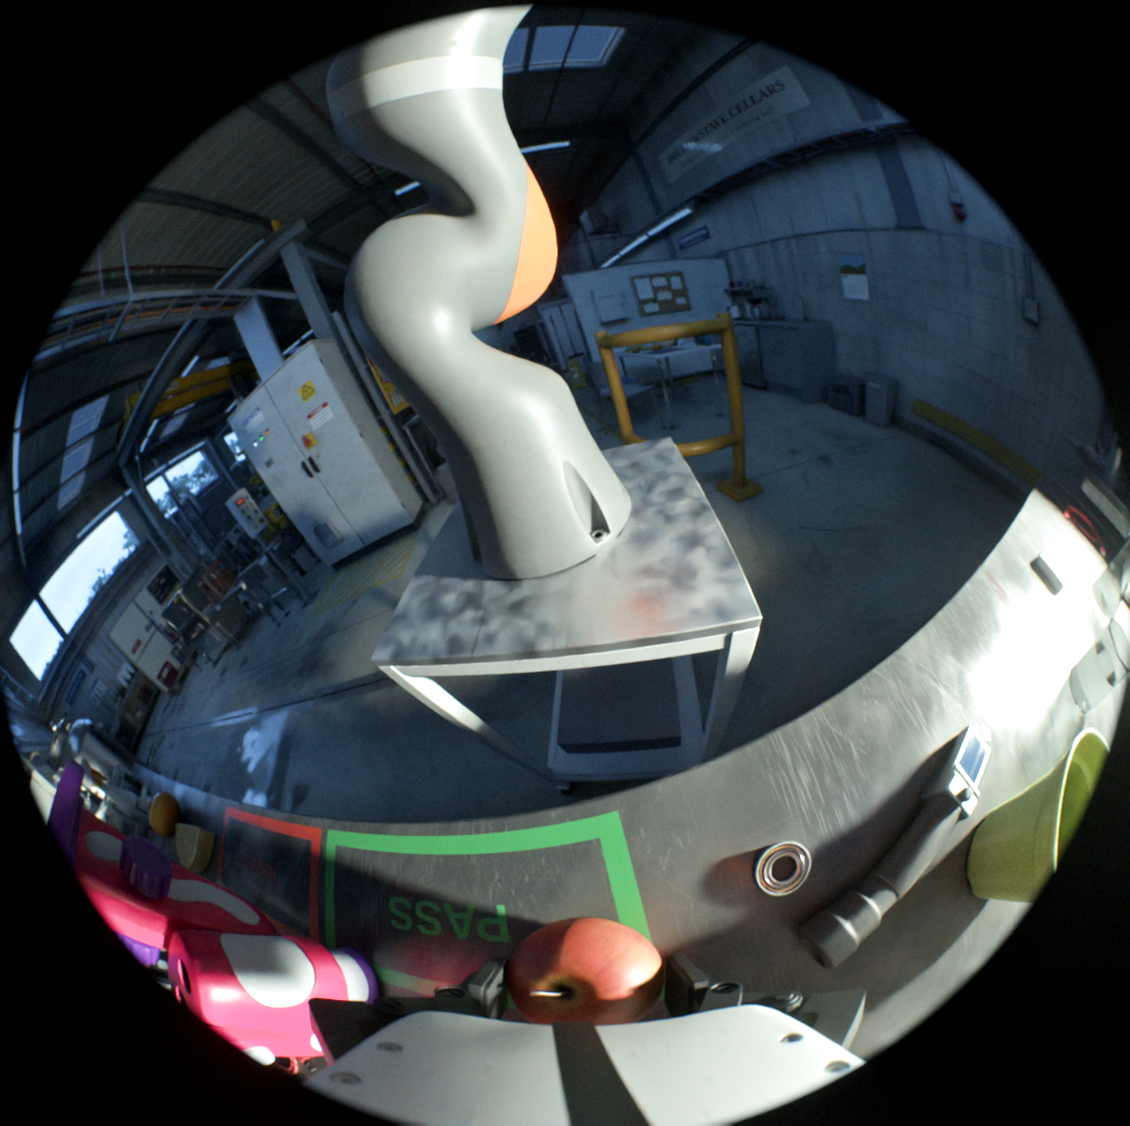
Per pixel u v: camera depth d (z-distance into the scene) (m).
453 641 0.338
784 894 0.078
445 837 0.158
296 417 1.868
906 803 0.078
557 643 0.294
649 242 3.857
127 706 2.196
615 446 2.807
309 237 2.114
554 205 4.937
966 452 1.080
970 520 0.876
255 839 0.155
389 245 0.148
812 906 0.068
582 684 0.858
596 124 1.547
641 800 0.151
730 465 2.020
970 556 0.773
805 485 1.620
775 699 0.898
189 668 3.057
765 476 1.807
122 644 1.841
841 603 1.026
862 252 0.965
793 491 1.616
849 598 1.023
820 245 1.318
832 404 2.329
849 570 1.110
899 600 0.893
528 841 0.148
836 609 1.020
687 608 0.275
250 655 2.379
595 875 0.125
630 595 0.309
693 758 0.696
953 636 0.119
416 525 2.826
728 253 2.554
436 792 1.011
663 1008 0.051
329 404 1.903
